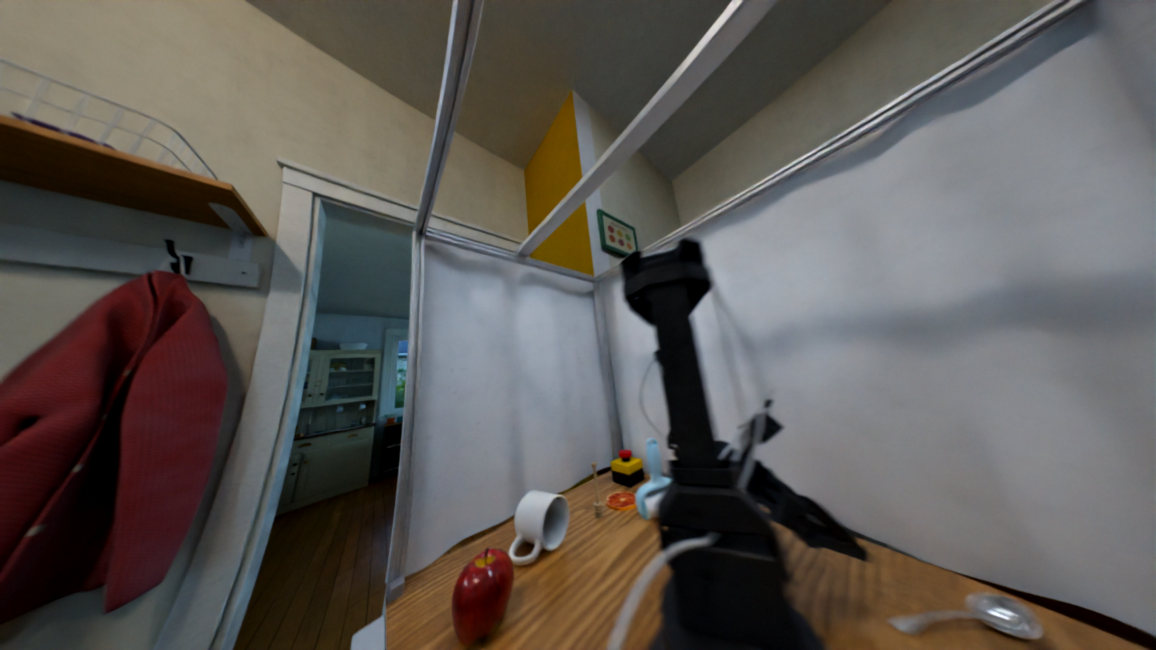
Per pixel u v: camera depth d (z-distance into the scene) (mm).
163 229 819
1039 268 359
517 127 1500
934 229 406
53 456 611
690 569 227
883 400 422
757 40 1275
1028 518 368
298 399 925
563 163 1376
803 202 509
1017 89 385
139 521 640
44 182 736
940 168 407
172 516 674
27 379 621
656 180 1834
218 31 1009
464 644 315
